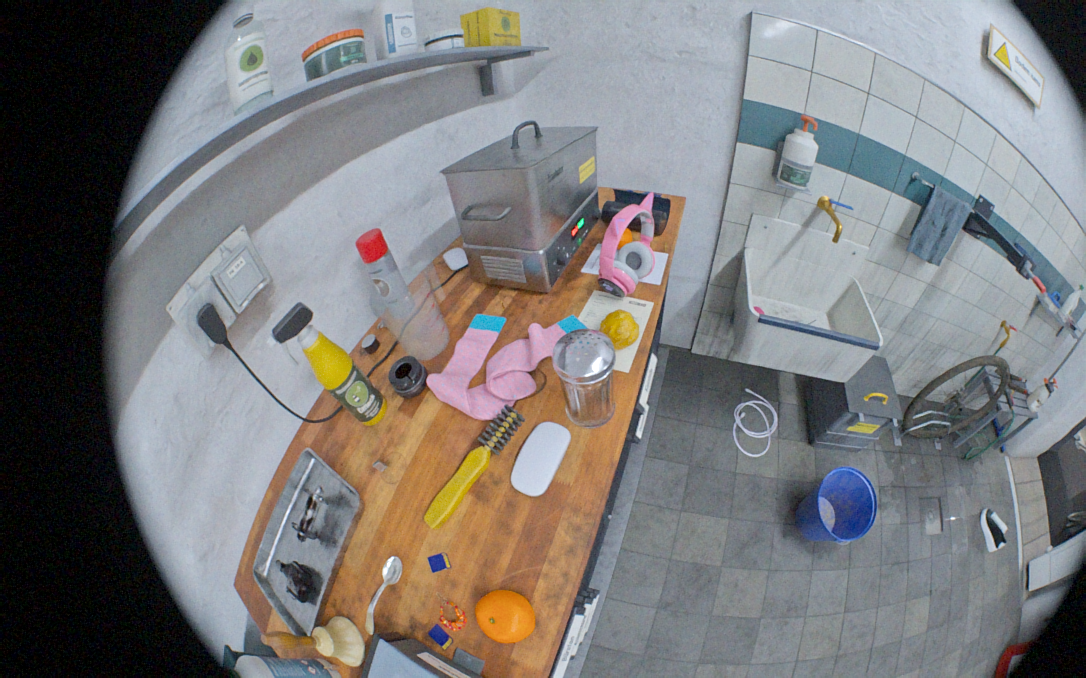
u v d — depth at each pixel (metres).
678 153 0.948
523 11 0.629
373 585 0.246
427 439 0.416
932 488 0.953
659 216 0.758
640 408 0.580
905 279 0.924
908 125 0.542
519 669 0.209
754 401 1.396
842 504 0.961
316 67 0.180
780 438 1.269
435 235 0.780
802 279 1.095
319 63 0.179
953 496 0.880
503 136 0.921
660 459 1.230
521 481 0.373
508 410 0.436
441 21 0.429
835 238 0.771
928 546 0.755
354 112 0.380
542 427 0.427
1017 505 0.628
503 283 0.633
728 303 1.318
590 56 0.744
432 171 0.673
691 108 0.818
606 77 0.797
